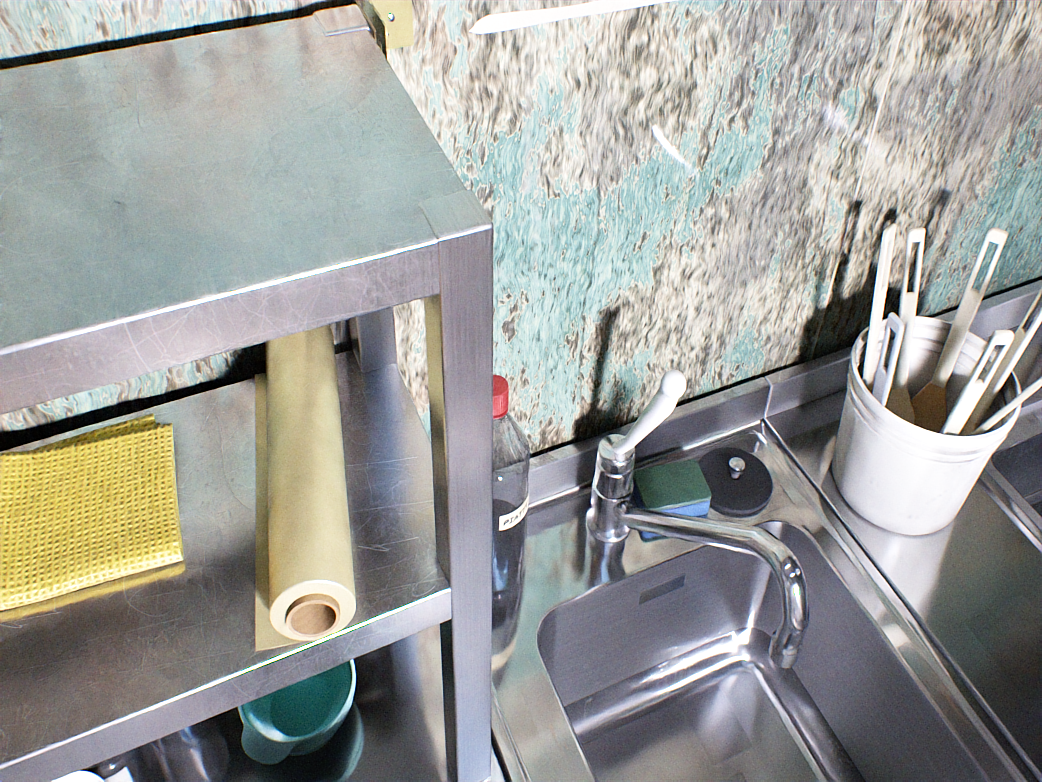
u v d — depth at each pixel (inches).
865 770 50.52
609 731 54.51
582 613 48.49
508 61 36.68
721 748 54.17
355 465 35.98
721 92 42.07
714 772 53.25
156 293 22.08
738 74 41.91
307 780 40.96
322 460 32.72
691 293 48.78
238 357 39.14
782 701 55.91
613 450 47.14
